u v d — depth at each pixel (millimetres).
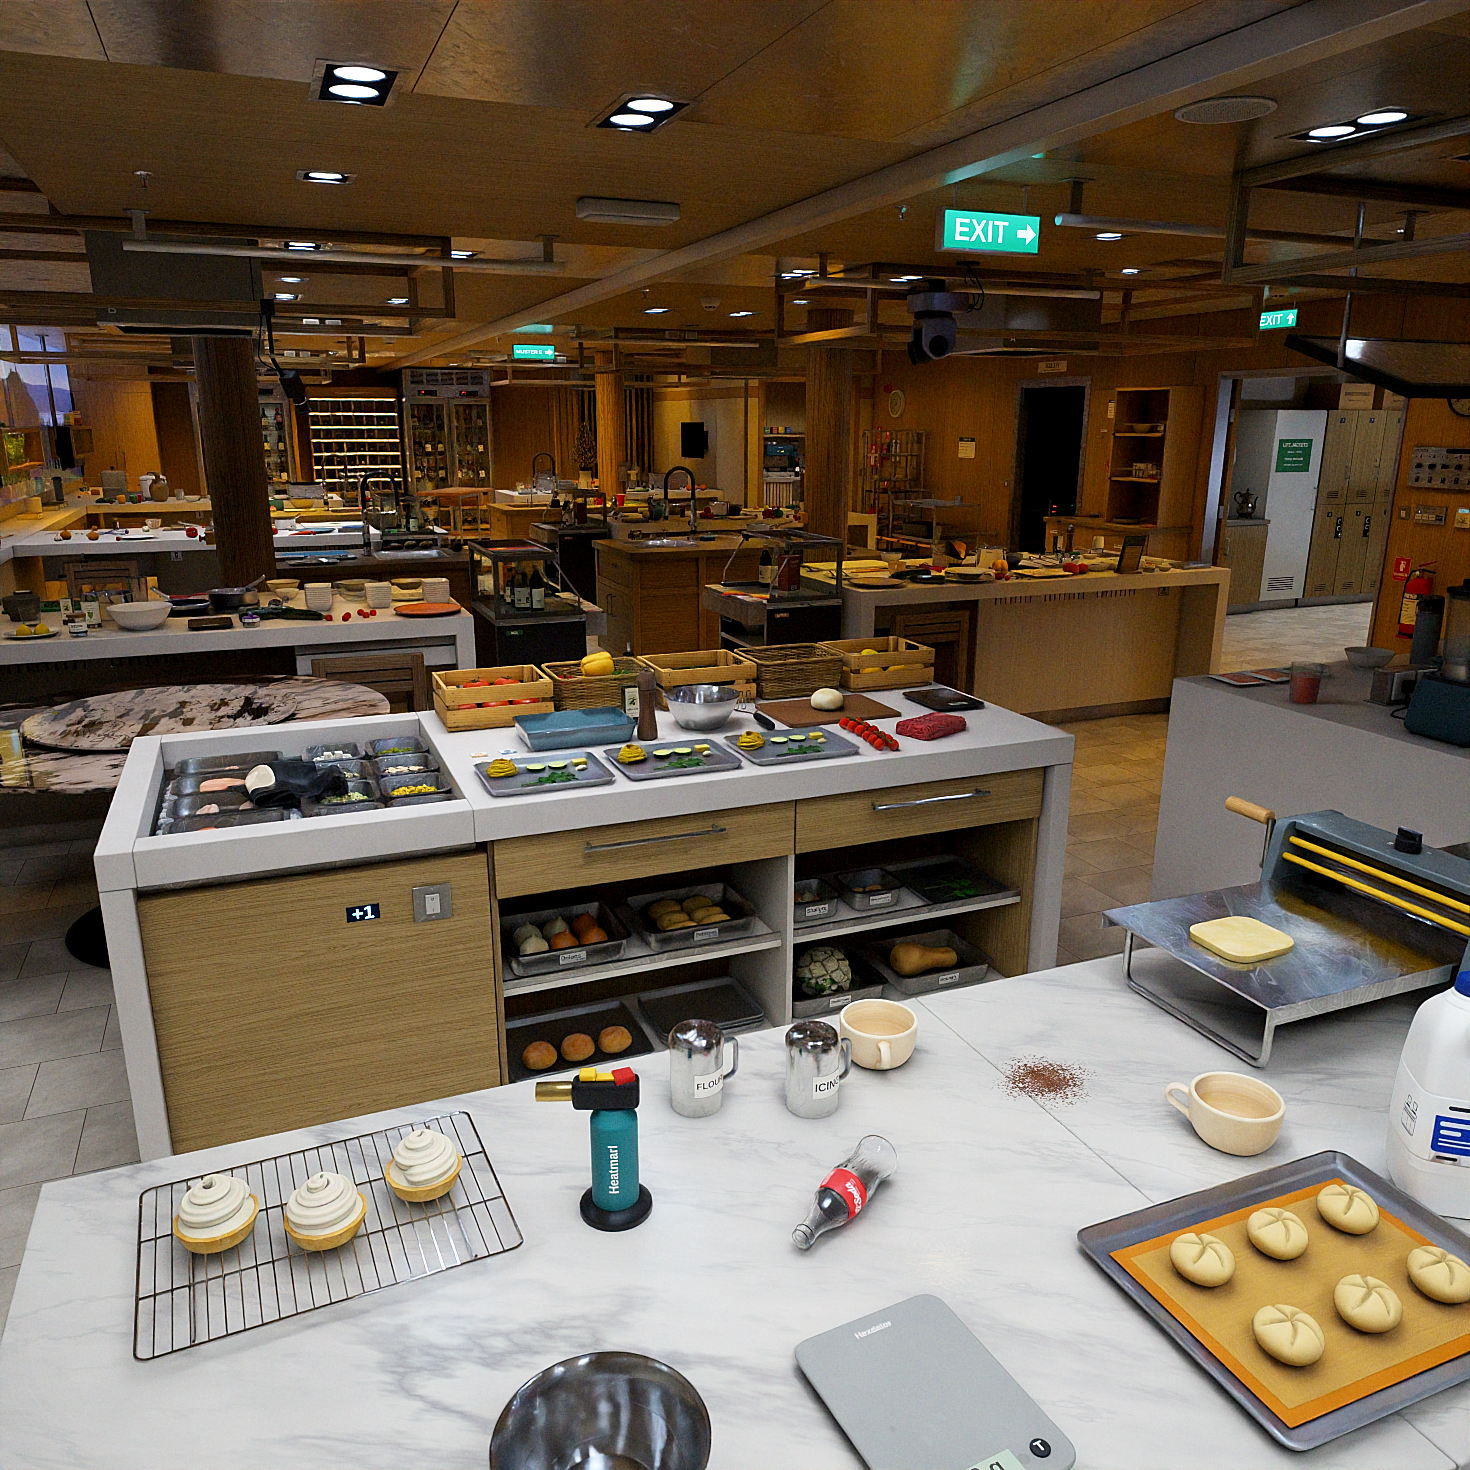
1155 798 5493
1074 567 6398
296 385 4578
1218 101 2622
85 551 8043
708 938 3001
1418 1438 1015
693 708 3115
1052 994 1800
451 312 4700
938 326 5229
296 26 2148
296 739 3194
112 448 14654
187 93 2590
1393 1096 1350
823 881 3254
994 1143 1428
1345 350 3801
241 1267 1218
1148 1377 1079
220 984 2448
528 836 2632
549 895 3153
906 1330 1111
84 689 4400
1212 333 8910
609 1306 1165
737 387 13437
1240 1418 1035
